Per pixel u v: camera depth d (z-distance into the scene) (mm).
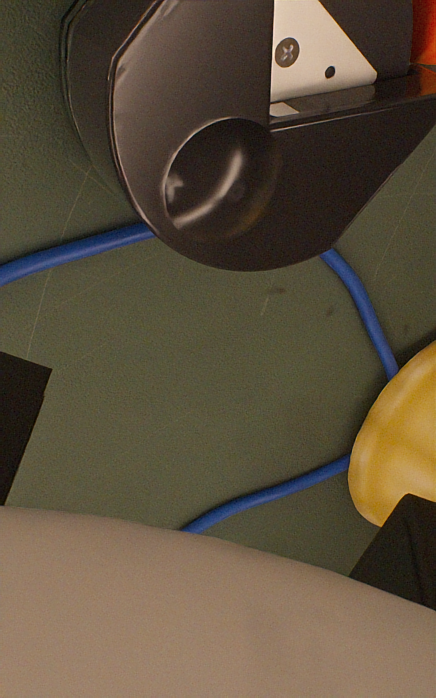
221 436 234
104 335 198
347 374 246
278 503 262
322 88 170
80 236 182
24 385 62
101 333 197
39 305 186
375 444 253
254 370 227
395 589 67
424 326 251
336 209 173
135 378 209
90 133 151
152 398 215
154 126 145
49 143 168
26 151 167
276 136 157
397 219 223
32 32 156
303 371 236
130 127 143
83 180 175
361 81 173
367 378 251
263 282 213
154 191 151
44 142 167
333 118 161
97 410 209
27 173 169
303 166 164
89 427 210
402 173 216
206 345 215
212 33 141
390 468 255
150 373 211
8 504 211
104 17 142
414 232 229
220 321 213
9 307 183
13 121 163
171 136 147
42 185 172
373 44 171
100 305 193
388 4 169
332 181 169
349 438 262
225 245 165
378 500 264
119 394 210
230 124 151
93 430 212
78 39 146
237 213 158
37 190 172
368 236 221
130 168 147
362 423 261
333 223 175
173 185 152
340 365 242
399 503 72
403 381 248
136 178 148
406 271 235
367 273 228
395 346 249
